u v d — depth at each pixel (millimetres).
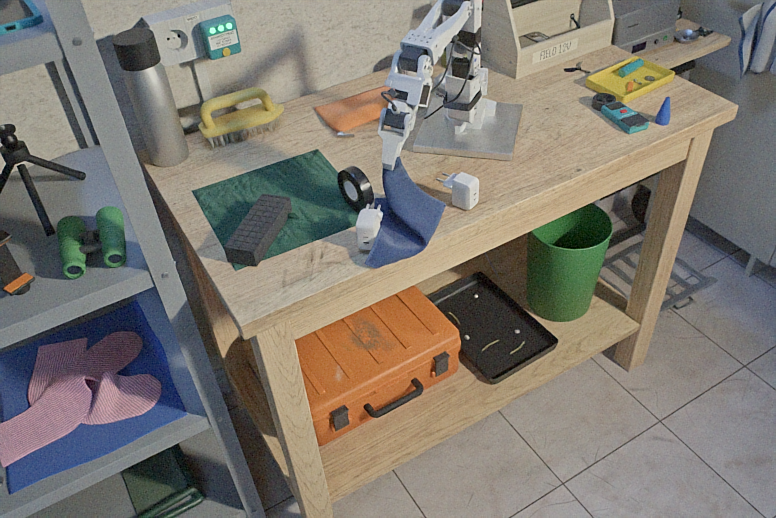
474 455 1615
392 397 1483
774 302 1915
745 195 1889
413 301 1571
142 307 1409
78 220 1004
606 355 1813
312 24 1338
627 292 1979
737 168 1878
